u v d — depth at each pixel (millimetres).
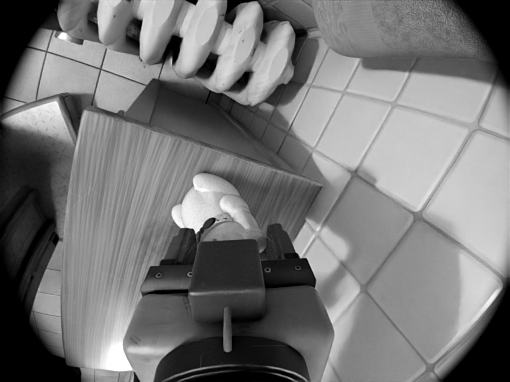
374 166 303
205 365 76
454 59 234
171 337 92
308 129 445
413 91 275
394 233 258
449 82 236
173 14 302
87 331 323
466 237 194
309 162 419
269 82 389
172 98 640
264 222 340
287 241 169
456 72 230
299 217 360
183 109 549
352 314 275
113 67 814
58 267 1089
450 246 205
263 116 630
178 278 125
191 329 96
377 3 141
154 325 97
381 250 266
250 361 78
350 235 309
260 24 349
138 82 869
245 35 343
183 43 339
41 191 785
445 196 220
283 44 369
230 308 95
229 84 380
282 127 530
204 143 266
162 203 272
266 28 420
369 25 161
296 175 325
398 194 265
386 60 321
